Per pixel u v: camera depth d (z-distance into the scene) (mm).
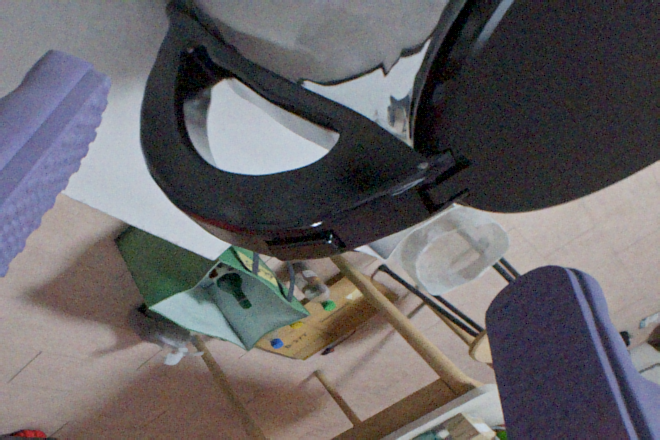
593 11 153
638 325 2967
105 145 376
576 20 153
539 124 179
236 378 2132
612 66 169
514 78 161
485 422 1334
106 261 1396
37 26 306
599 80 171
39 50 315
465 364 2714
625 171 217
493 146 182
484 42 150
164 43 280
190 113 267
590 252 2121
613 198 1853
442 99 163
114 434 2227
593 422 108
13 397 1788
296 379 2298
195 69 277
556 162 198
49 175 92
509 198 209
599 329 122
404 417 1290
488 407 1237
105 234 1321
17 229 88
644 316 2878
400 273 1849
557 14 150
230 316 1528
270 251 212
